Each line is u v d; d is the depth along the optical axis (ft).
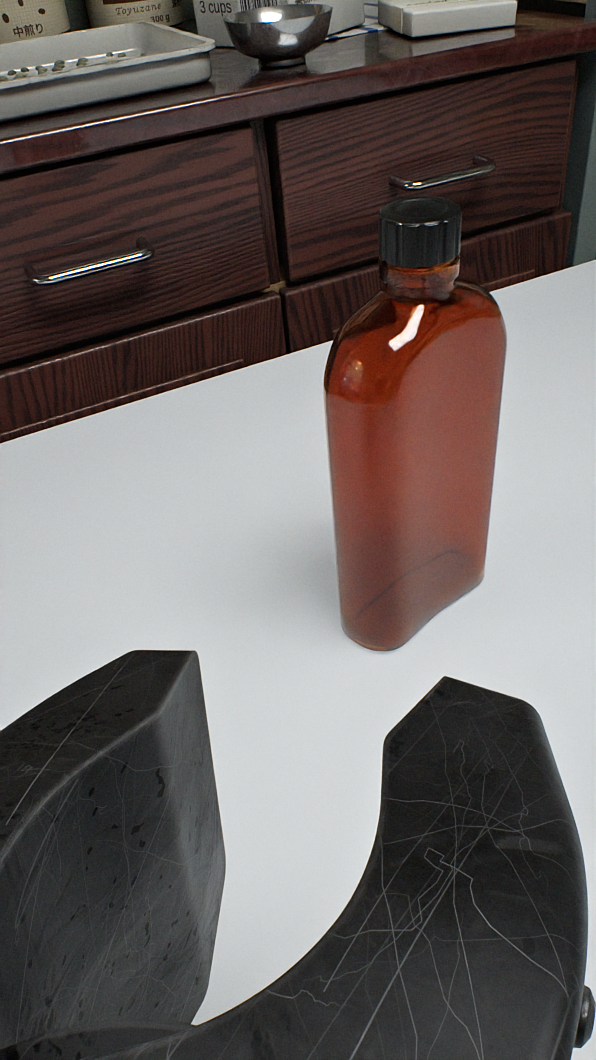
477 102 2.499
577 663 1.291
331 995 0.243
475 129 2.550
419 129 2.462
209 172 2.246
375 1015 0.237
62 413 2.455
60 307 2.272
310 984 0.246
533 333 2.160
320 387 2.032
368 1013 0.237
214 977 0.970
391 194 2.547
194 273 2.398
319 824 1.114
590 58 2.687
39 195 2.079
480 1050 0.226
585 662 1.292
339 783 1.160
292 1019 0.237
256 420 1.937
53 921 0.338
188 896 0.456
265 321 2.596
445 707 0.400
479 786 0.336
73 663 1.382
